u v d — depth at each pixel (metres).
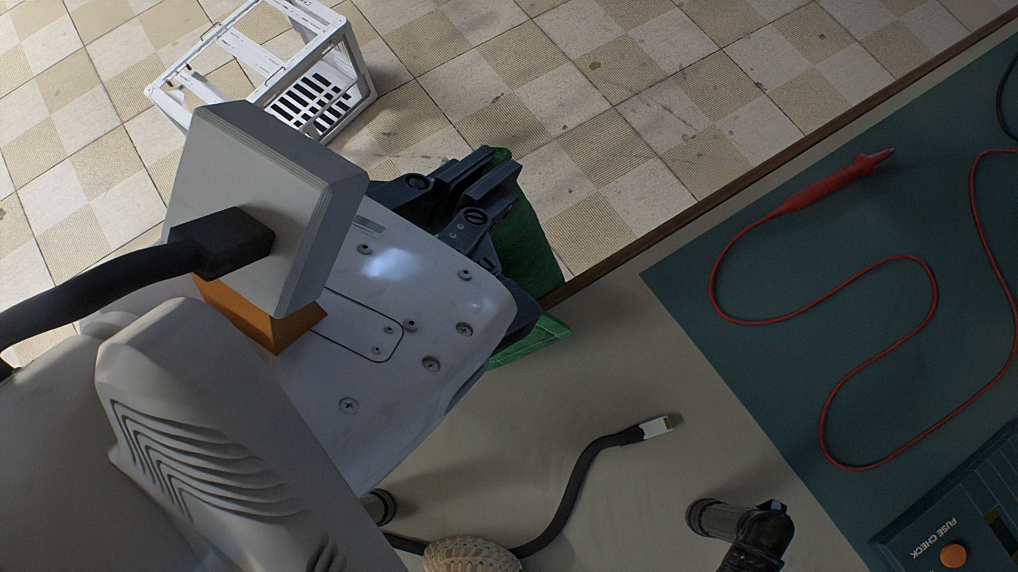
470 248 0.240
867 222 0.521
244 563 0.121
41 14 1.595
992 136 0.542
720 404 0.485
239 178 0.130
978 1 1.541
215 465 0.104
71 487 0.120
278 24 1.547
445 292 0.209
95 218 1.413
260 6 1.565
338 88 1.479
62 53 1.552
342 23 1.197
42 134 1.483
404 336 0.191
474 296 0.213
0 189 1.444
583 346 0.500
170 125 1.475
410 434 0.187
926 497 0.449
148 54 1.537
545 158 1.424
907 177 0.532
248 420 0.107
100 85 1.516
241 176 0.130
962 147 0.539
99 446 0.127
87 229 1.406
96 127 1.482
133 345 0.100
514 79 1.483
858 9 1.530
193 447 0.102
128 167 1.447
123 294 0.102
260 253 0.129
